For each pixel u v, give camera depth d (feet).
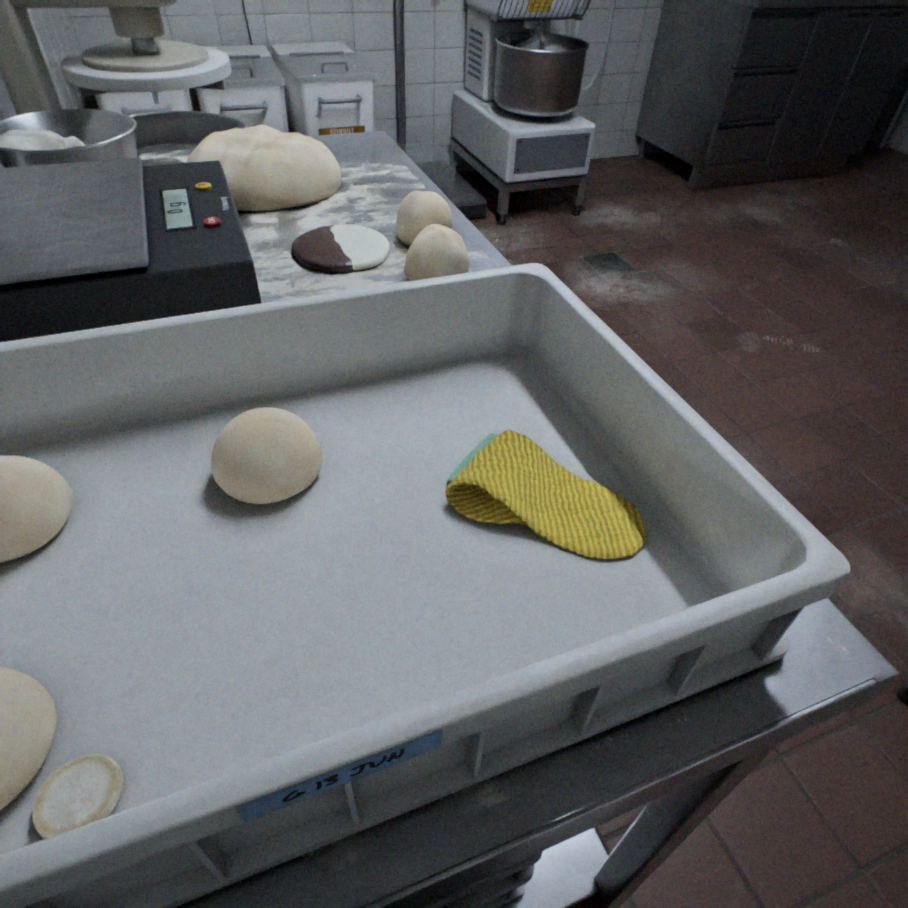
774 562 1.295
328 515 1.585
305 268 2.615
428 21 9.883
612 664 1.001
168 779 1.117
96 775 1.091
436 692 1.255
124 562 1.455
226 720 1.197
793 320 8.162
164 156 3.528
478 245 2.844
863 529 5.527
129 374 1.716
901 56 10.930
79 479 1.642
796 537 1.224
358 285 2.524
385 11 9.582
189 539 1.512
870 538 5.452
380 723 0.911
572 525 1.572
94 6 3.759
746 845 3.669
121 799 1.090
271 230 2.870
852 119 11.448
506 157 9.283
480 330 2.068
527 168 9.454
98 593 1.391
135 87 3.817
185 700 1.223
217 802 0.827
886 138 13.304
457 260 2.496
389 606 1.396
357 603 1.399
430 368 2.070
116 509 1.572
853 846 3.684
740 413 6.679
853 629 1.438
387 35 9.802
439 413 1.900
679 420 1.482
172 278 1.908
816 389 7.053
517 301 2.042
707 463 1.423
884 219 10.830
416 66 10.244
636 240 9.790
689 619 1.061
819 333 7.956
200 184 2.372
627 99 11.984
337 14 9.381
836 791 3.906
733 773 1.708
